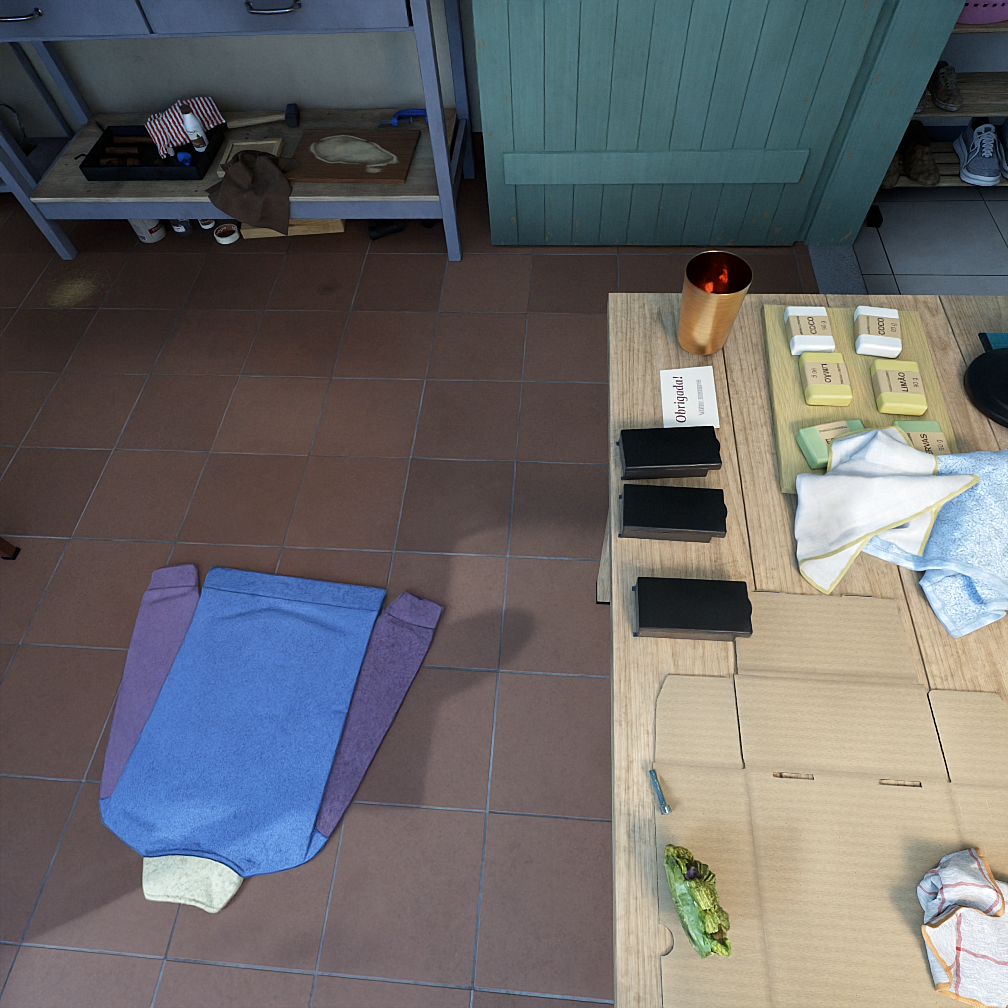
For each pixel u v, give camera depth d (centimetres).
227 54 231.0
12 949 127.1
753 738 59.7
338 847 133.5
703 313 77.6
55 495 184.4
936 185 225.0
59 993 123.0
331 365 205.4
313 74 234.6
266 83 238.5
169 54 232.5
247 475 184.5
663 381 83.0
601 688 147.6
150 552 172.9
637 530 70.0
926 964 50.3
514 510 173.7
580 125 192.7
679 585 65.6
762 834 55.6
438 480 180.1
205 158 221.1
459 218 241.6
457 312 215.2
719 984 50.4
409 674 150.8
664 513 70.1
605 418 188.4
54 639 161.2
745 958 51.1
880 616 65.1
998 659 62.5
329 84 237.2
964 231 222.7
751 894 53.3
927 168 222.6
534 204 215.7
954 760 57.8
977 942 49.9
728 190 206.6
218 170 219.1
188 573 167.3
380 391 198.6
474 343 207.1
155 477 185.9
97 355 213.5
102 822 137.3
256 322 217.7
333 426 192.3
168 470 186.9
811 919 52.2
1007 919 50.6
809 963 50.7
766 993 49.9
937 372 81.6
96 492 184.2
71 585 168.9
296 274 229.7
